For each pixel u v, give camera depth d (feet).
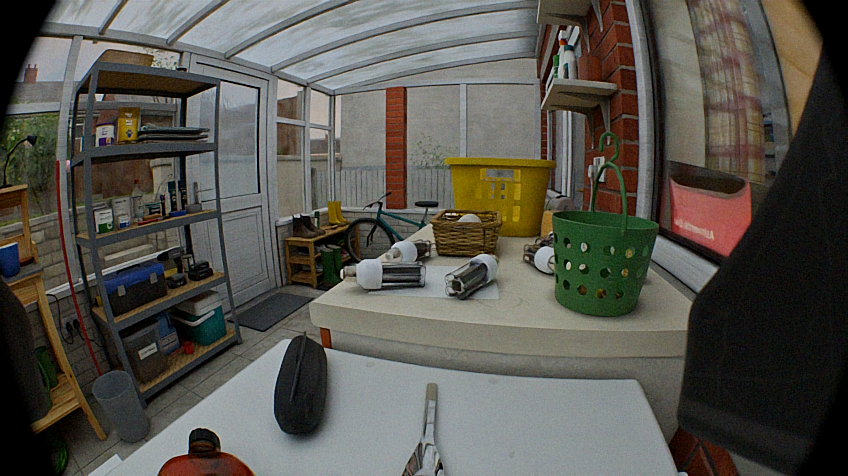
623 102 2.482
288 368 1.021
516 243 2.707
